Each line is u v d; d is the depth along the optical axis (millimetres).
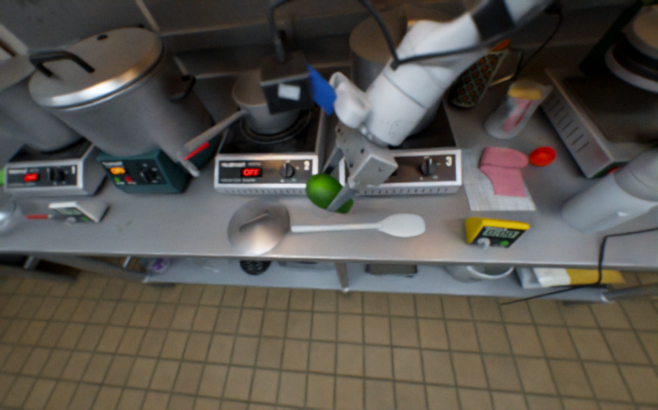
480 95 757
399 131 264
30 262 1442
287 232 655
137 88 560
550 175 643
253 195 735
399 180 621
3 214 804
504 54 653
